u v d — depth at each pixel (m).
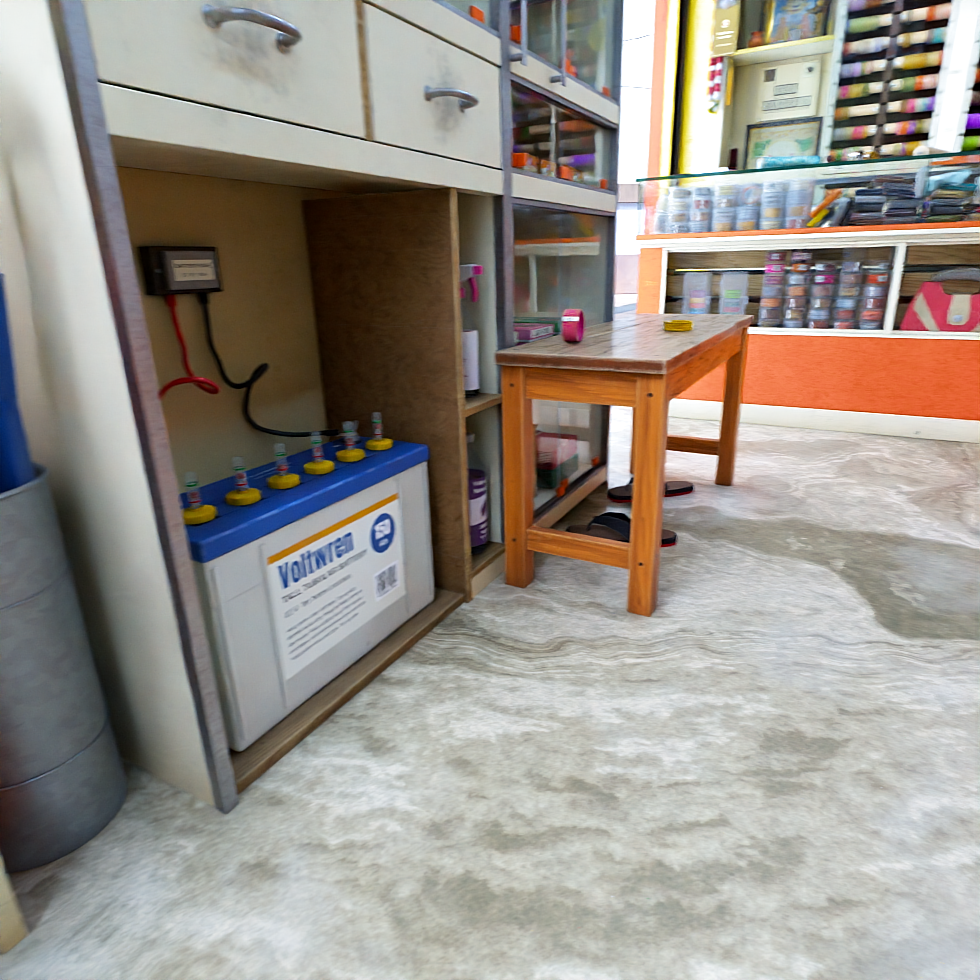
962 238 2.226
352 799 0.860
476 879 0.745
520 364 1.226
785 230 2.432
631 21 11.502
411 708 1.034
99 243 0.622
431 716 1.014
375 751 0.944
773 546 1.575
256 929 0.695
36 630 0.717
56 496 0.806
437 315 1.177
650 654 1.159
